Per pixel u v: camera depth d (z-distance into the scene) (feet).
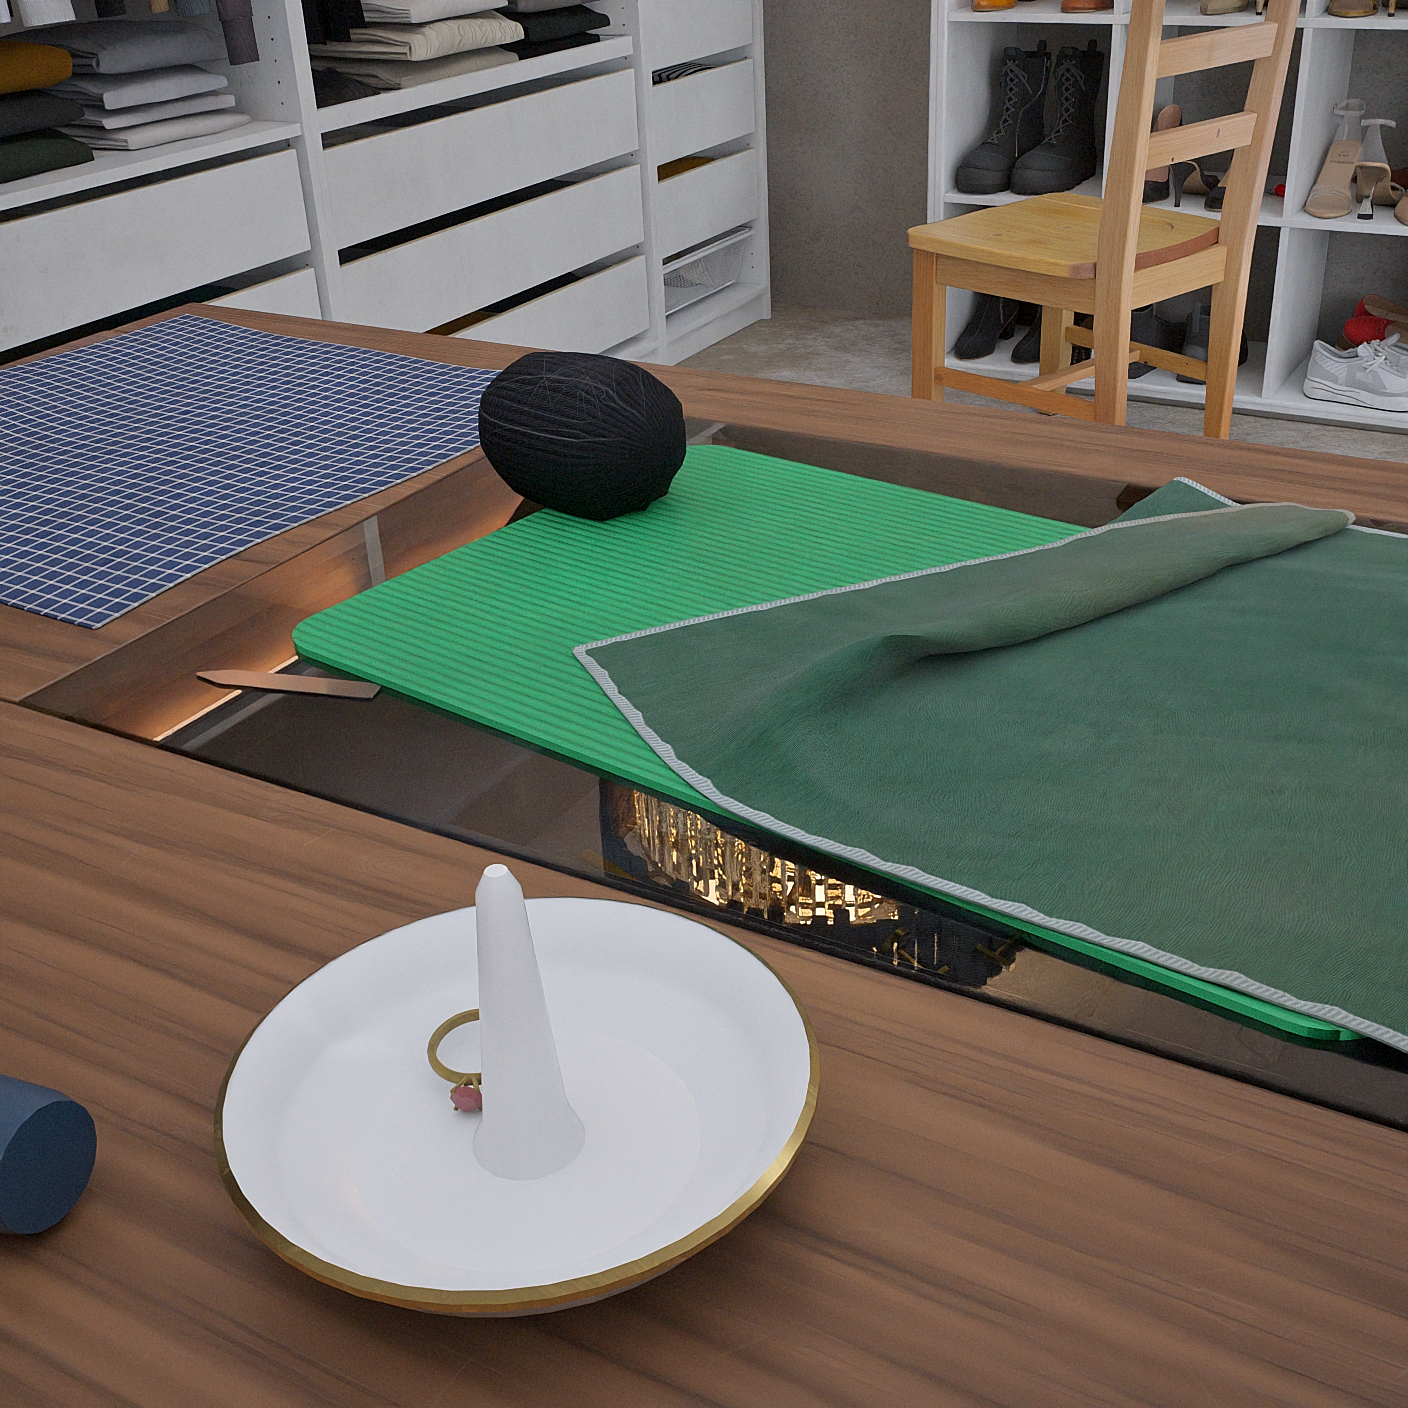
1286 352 11.054
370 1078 1.090
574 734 1.517
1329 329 11.835
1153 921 1.223
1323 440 10.540
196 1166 1.060
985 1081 1.097
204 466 2.215
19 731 1.585
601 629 1.708
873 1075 1.107
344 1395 0.901
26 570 1.925
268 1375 0.914
